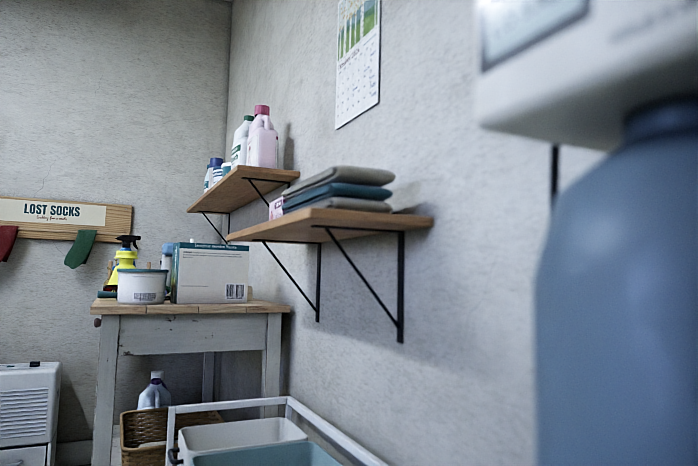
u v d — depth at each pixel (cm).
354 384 124.0
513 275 76.6
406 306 104.1
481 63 43.2
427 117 101.2
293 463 128.3
